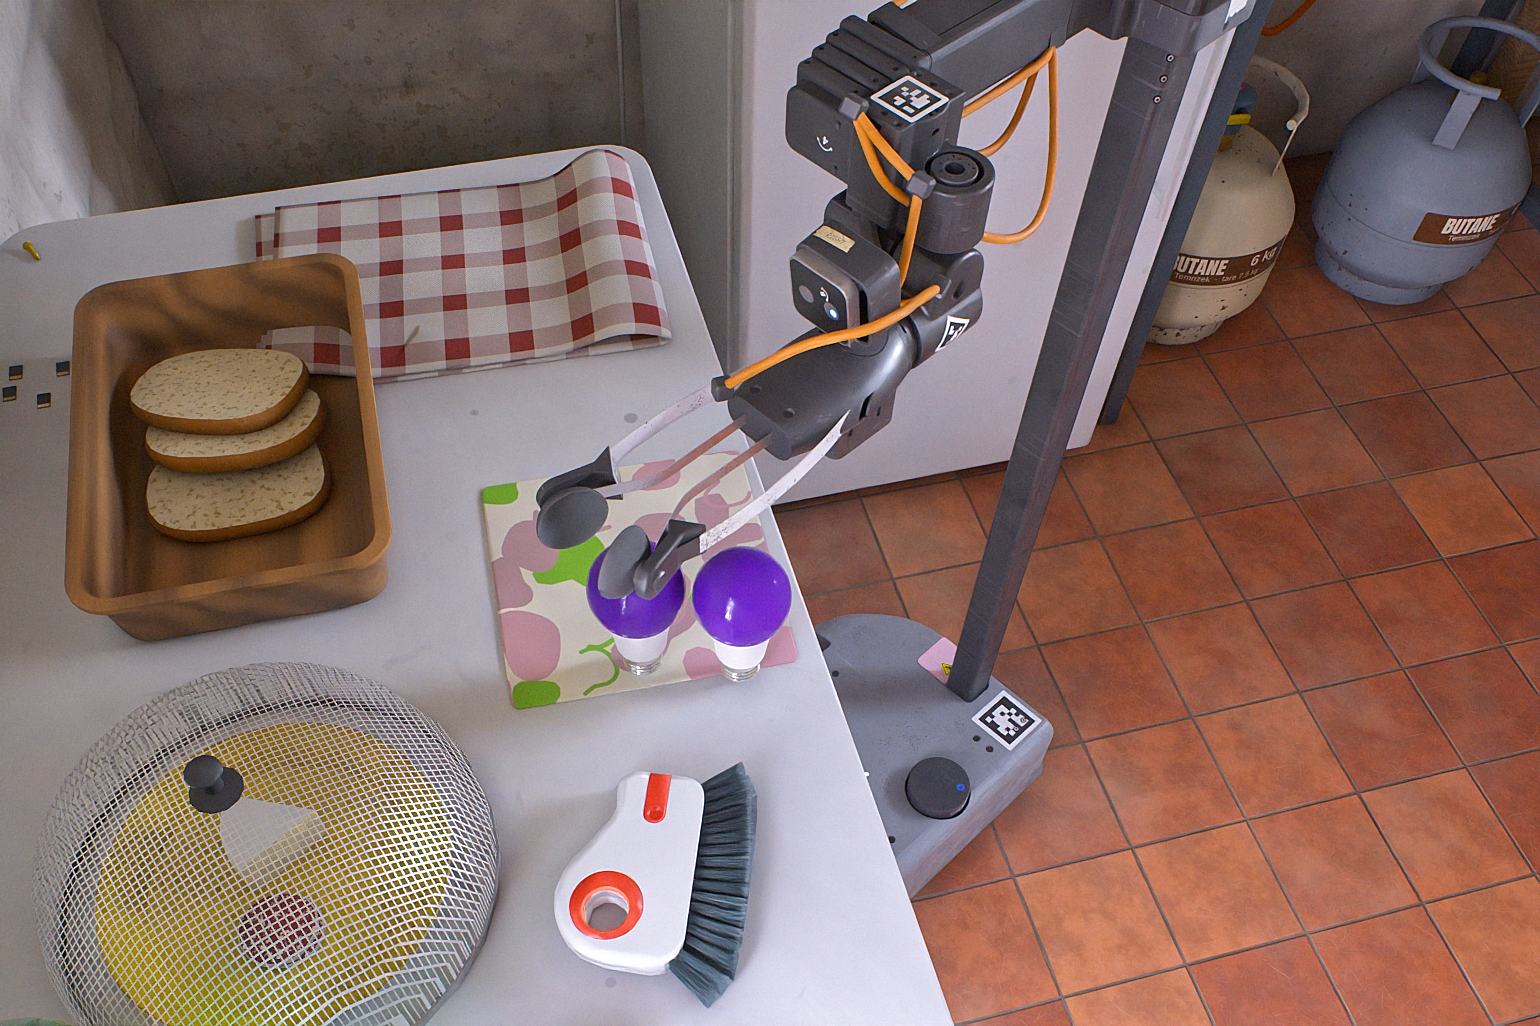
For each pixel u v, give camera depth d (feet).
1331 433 6.407
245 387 2.905
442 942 2.191
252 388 2.900
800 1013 2.281
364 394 2.802
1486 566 5.958
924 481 6.182
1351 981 4.847
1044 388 3.526
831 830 2.479
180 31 5.412
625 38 5.961
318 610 2.714
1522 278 7.080
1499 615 5.805
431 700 2.622
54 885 2.324
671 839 2.382
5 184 3.658
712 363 3.171
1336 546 6.006
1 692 2.611
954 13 2.303
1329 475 6.250
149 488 2.829
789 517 6.037
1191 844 5.147
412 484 2.937
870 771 4.691
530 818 2.480
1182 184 5.217
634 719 2.607
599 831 2.395
